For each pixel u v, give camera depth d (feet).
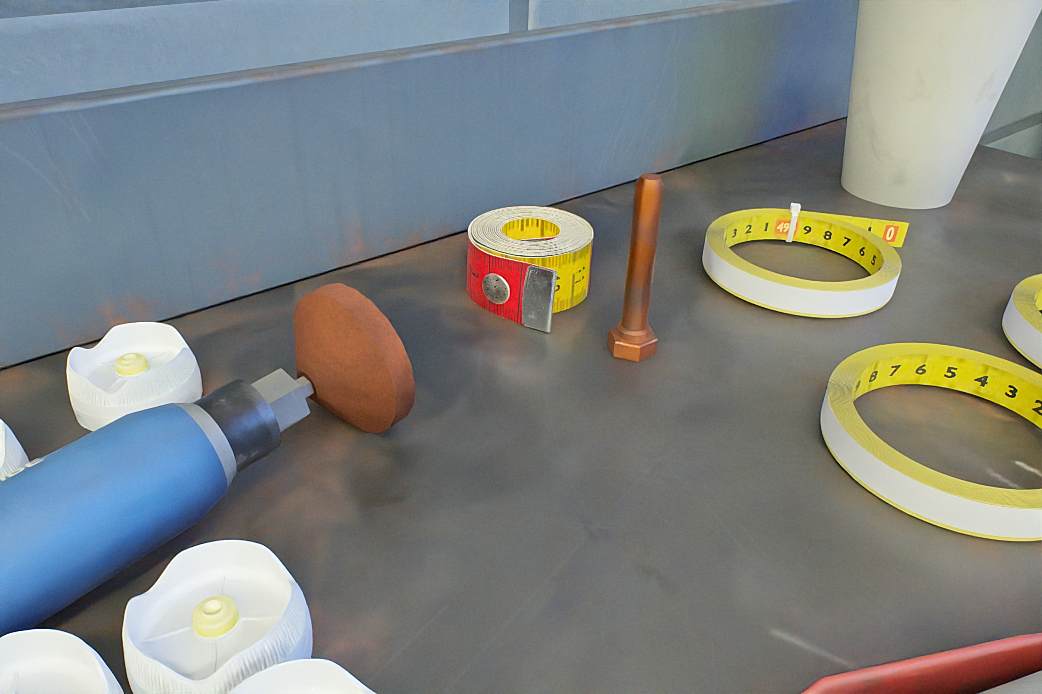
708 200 1.482
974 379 0.949
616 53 1.375
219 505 0.783
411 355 1.017
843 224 1.282
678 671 0.637
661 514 0.786
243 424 0.737
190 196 1.016
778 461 0.857
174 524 0.687
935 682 0.598
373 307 0.806
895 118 1.393
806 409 0.938
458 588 0.703
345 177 1.145
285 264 1.143
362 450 0.858
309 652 0.633
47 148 0.893
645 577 0.718
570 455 0.858
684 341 1.060
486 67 1.218
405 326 1.077
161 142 0.967
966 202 1.502
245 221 1.077
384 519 0.772
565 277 1.096
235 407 0.740
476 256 1.094
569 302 1.122
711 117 1.612
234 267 1.095
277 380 0.787
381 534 0.755
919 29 1.300
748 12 1.549
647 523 0.775
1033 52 2.681
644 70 1.436
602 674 0.633
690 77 1.522
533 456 0.856
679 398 0.951
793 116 1.795
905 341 1.073
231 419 0.732
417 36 1.217
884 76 1.375
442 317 1.099
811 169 1.637
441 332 1.066
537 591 0.702
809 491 0.819
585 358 1.020
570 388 0.963
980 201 1.508
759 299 1.130
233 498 0.792
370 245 1.221
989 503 0.745
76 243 0.954
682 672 0.636
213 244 1.062
